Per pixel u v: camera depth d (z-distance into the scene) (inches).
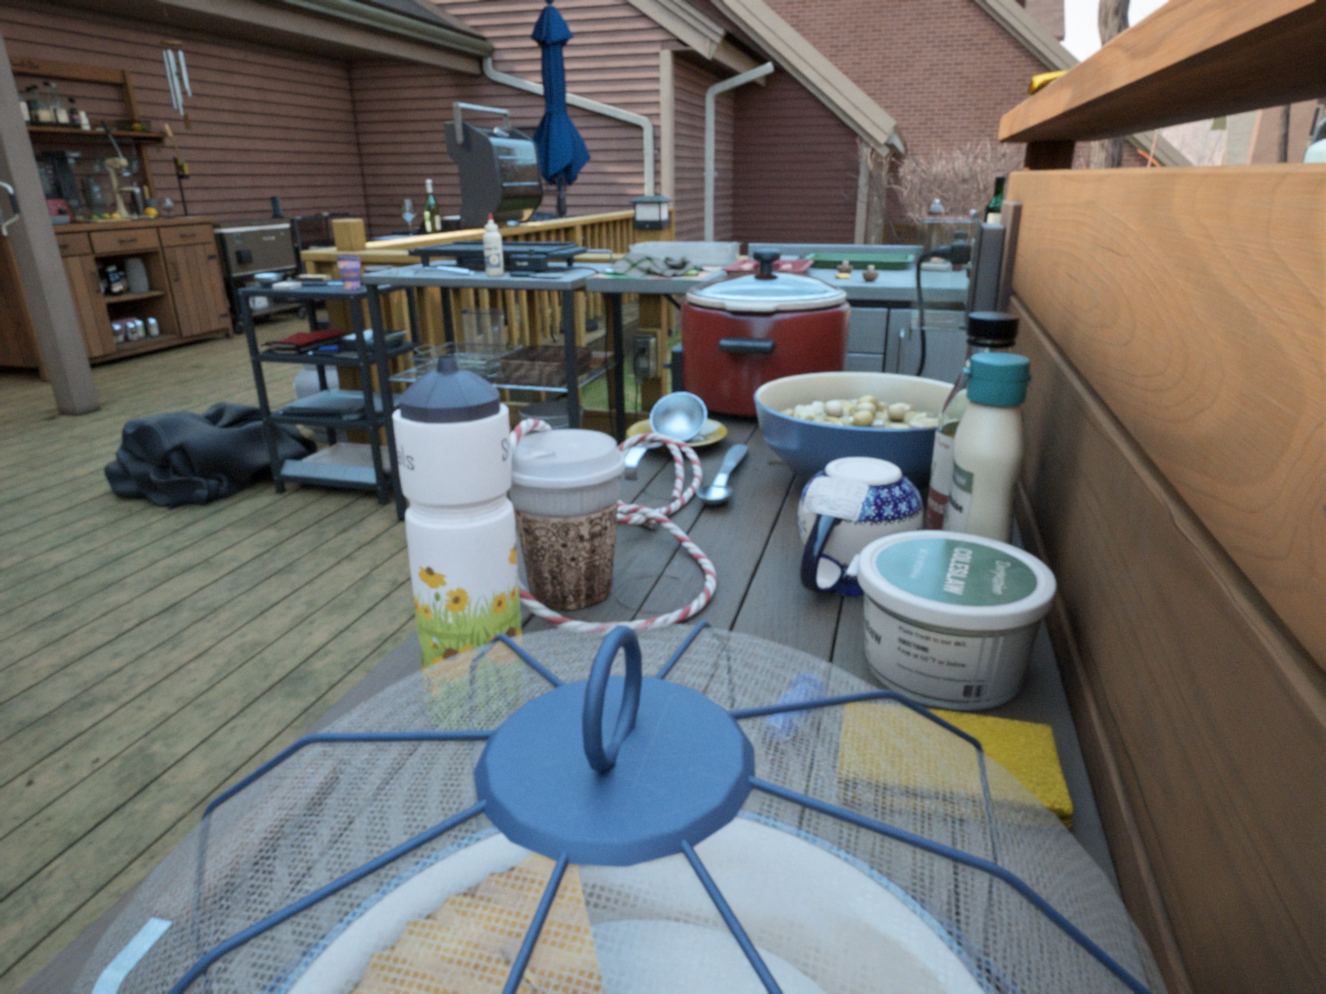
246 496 129.83
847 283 88.49
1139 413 17.23
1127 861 15.23
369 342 122.96
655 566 28.14
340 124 332.80
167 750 72.08
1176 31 14.34
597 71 308.73
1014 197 43.27
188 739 73.48
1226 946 10.95
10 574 104.66
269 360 122.57
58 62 219.28
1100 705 18.00
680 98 317.62
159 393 193.35
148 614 94.71
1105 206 22.14
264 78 292.71
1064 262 27.33
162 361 227.60
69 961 14.04
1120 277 19.85
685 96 324.62
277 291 118.01
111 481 128.96
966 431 23.79
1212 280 13.79
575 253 110.24
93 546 112.50
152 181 248.50
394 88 332.03
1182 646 13.53
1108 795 16.78
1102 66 20.22
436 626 18.83
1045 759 17.48
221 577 103.76
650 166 313.09
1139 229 18.57
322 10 227.79
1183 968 12.56
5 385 202.11
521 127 322.61
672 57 301.74
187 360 228.59
